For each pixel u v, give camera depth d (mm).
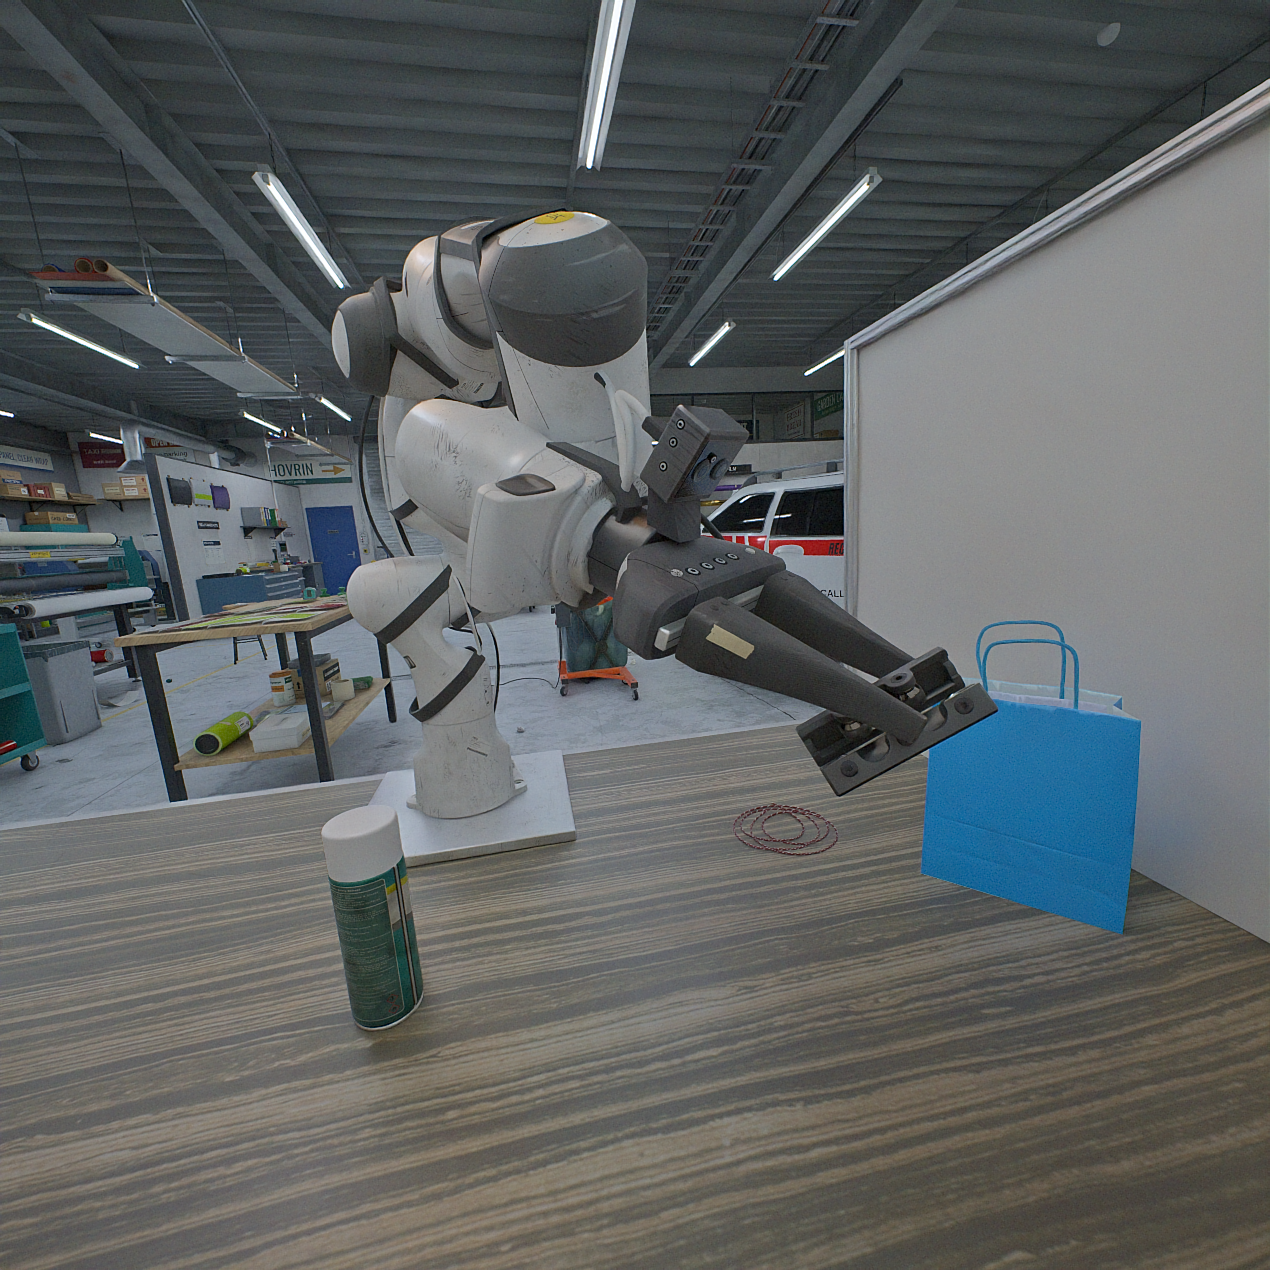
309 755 3275
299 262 5406
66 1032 537
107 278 3640
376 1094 455
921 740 246
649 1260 341
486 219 471
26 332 6616
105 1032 534
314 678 2450
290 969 597
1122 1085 426
